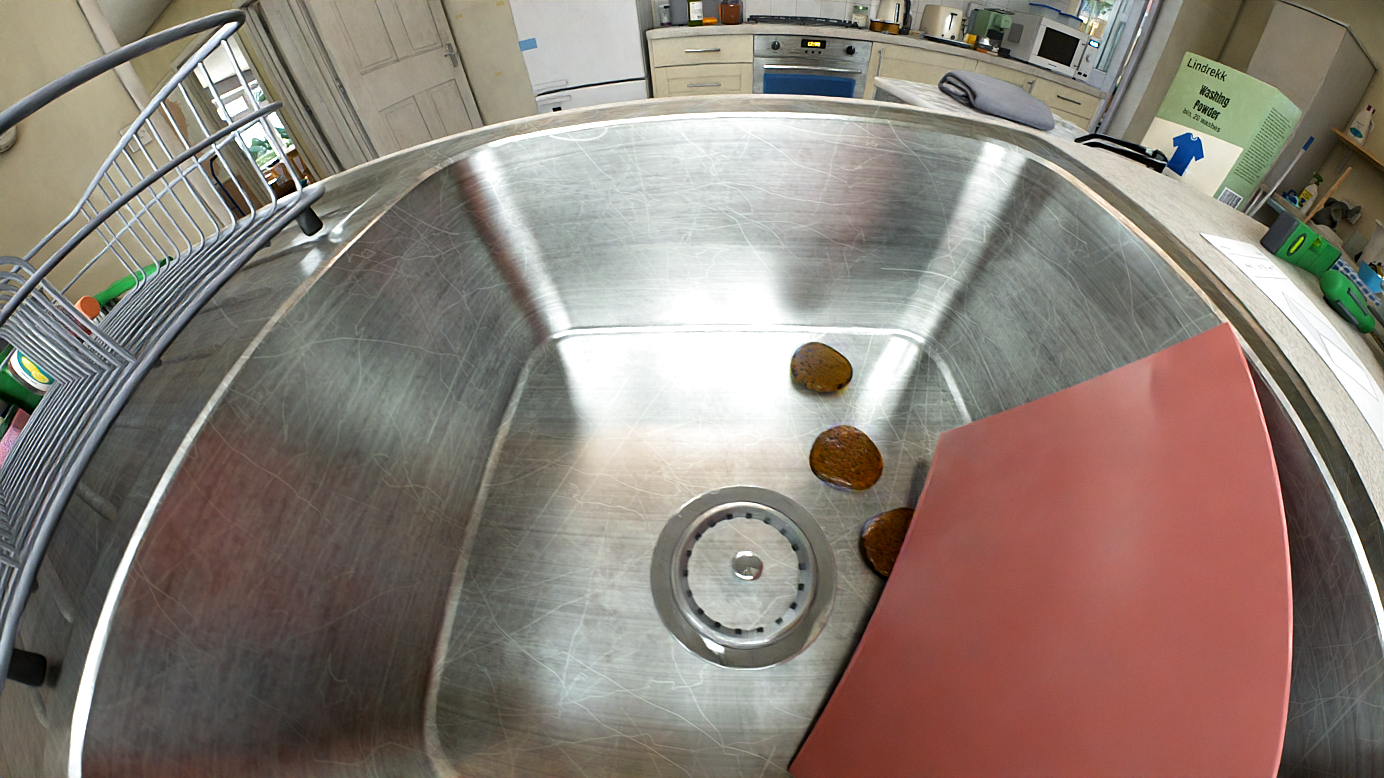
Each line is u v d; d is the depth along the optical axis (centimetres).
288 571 11.1
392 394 17.6
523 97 201.2
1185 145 25.7
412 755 14.2
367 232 15.4
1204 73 18.0
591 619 19.8
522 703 17.2
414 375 19.2
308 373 12.8
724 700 16.8
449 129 184.2
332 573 13.1
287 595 10.8
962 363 25.8
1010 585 11.7
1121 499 9.1
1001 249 20.5
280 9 79.7
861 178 21.0
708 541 22.0
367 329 15.9
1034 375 18.6
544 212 24.6
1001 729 8.2
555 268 28.4
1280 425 5.1
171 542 6.9
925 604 15.1
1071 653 7.9
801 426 26.0
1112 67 135.5
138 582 5.5
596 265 28.1
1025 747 7.1
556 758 15.5
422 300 19.7
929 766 9.3
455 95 178.3
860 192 21.8
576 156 21.3
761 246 25.9
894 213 22.5
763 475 24.1
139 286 18.7
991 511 14.9
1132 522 8.3
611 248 26.8
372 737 12.8
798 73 146.0
